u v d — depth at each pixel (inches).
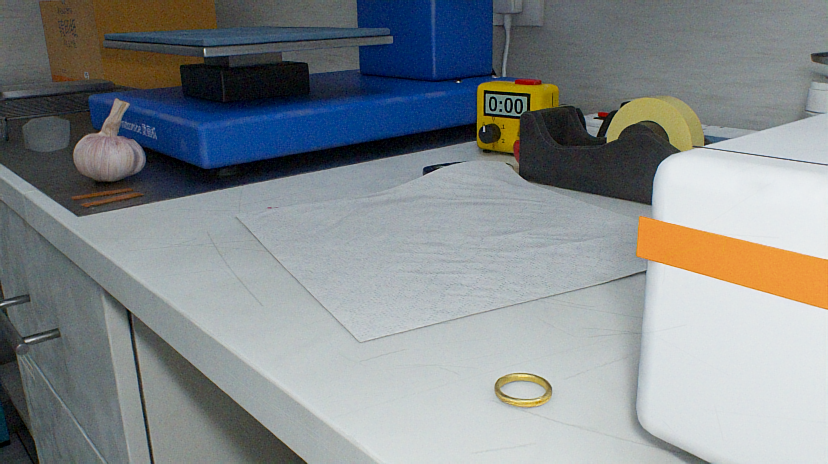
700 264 7.47
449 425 9.85
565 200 20.44
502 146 26.59
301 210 20.08
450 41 32.83
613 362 11.42
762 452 7.40
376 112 27.34
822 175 6.63
